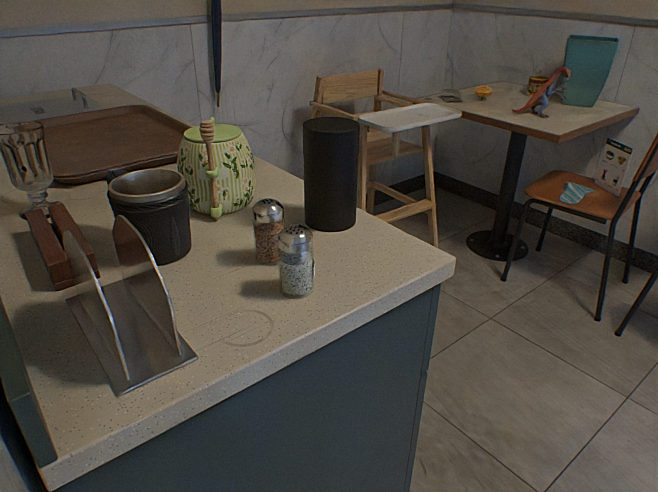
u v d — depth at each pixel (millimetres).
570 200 1959
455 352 1832
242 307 549
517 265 2376
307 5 2143
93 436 395
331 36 2290
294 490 631
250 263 631
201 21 1869
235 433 510
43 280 593
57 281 567
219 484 527
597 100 2240
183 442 466
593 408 1595
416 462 1418
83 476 405
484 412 1582
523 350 1842
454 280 2258
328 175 663
